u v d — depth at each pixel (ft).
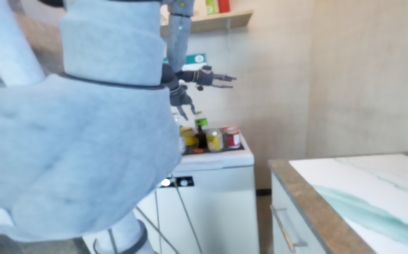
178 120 3.228
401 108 2.184
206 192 2.733
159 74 1.054
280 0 3.611
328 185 1.577
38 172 0.654
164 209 2.909
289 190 1.572
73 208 0.730
